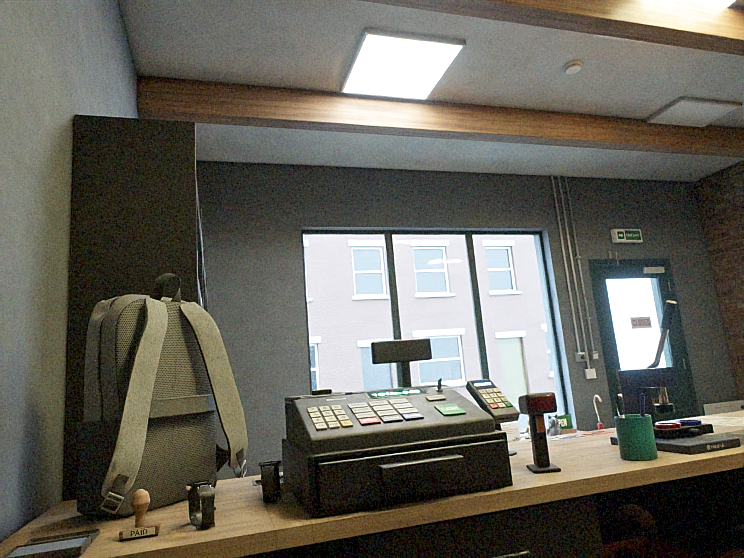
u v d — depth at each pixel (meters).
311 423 1.042
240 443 1.255
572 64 3.246
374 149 4.266
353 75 3.161
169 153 1.645
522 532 1.003
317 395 1.219
